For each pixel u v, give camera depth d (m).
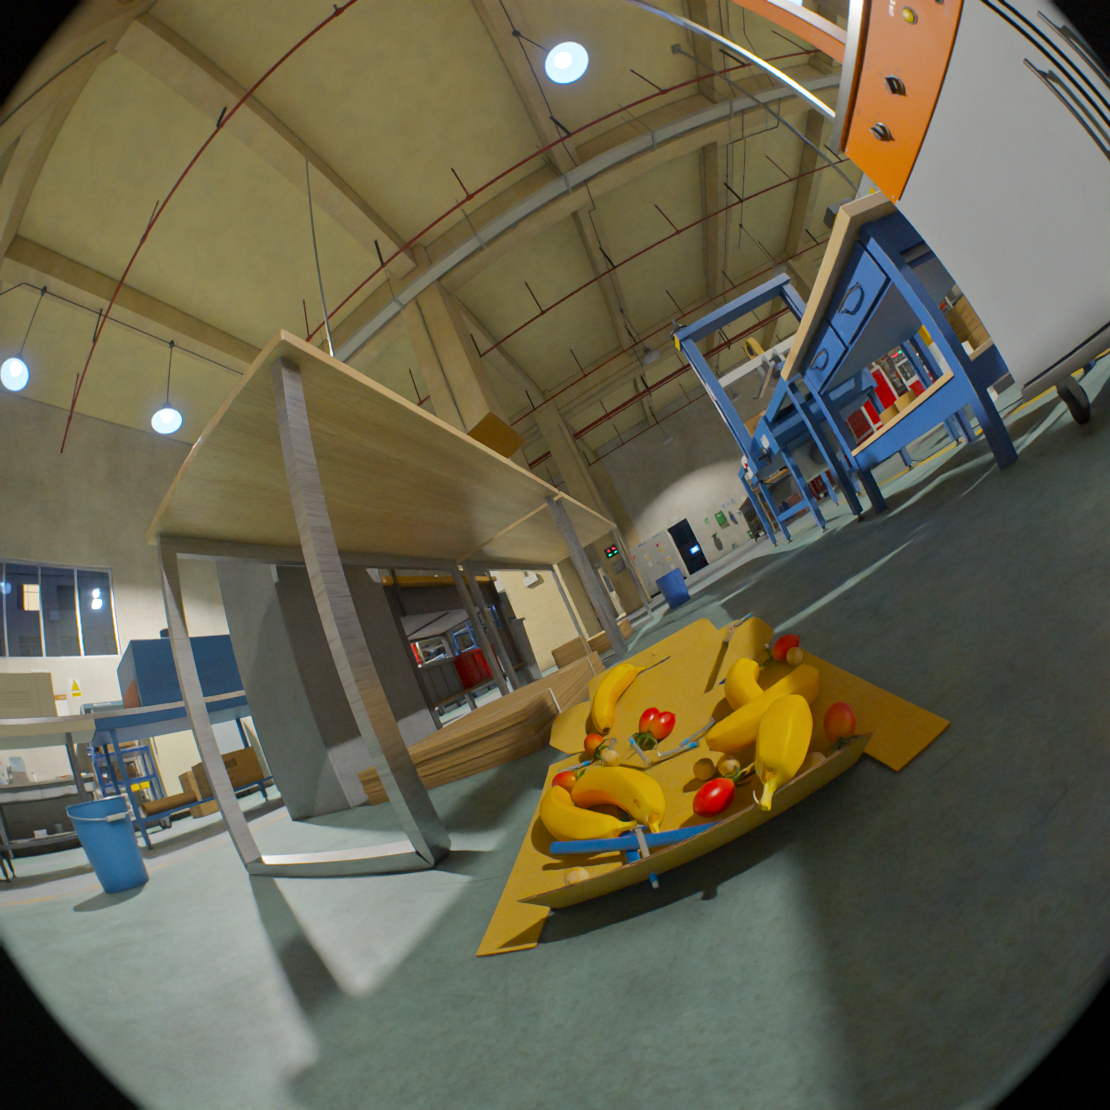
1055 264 0.243
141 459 5.249
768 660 0.529
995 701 0.181
